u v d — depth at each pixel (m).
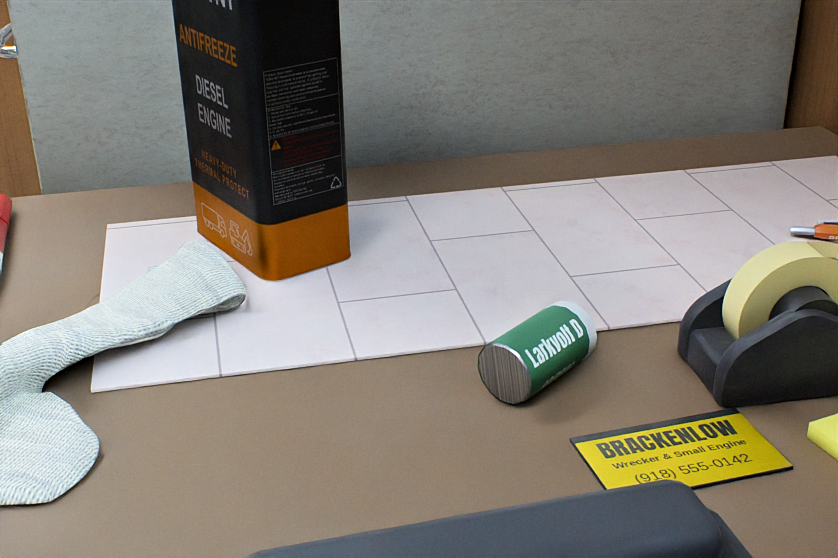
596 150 0.880
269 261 0.663
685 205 0.769
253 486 0.491
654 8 0.893
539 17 0.876
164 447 0.519
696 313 0.569
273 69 0.613
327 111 0.645
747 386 0.535
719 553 0.335
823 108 0.928
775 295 0.538
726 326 0.560
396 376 0.574
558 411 0.542
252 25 0.598
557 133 0.924
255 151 0.632
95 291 0.668
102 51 0.815
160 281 0.629
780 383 0.538
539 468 0.500
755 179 0.812
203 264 0.634
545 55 0.891
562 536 0.328
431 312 0.632
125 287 0.638
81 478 0.495
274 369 0.580
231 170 0.663
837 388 0.546
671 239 0.718
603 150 0.880
